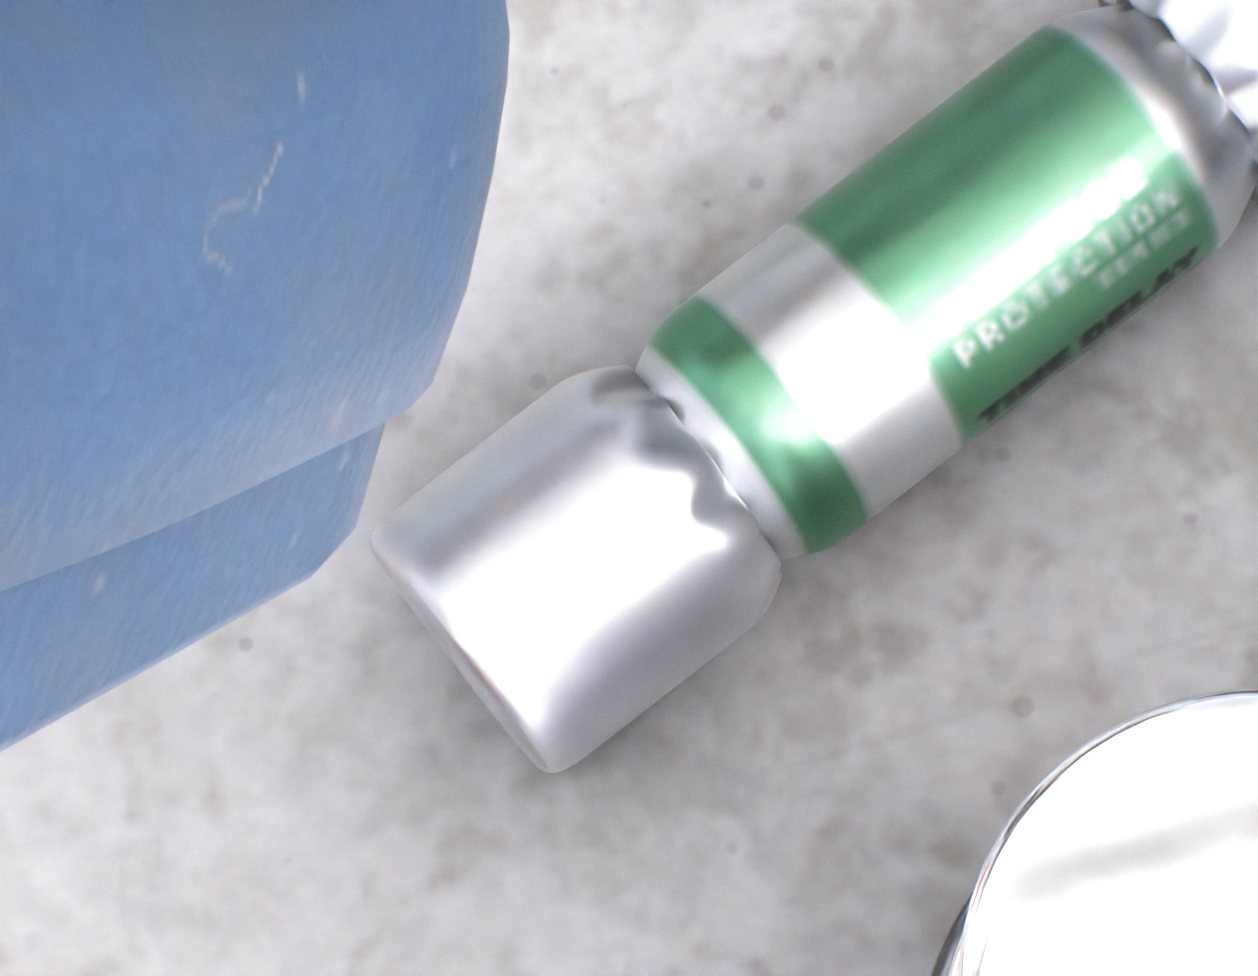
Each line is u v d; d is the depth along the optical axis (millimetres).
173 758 163
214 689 164
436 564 150
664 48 171
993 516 161
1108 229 153
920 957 156
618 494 150
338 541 63
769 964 157
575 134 170
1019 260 152
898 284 152
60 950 161
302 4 54
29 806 164
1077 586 160
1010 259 152
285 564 60
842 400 151
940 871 157
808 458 151
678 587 151
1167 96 153
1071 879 107
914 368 152
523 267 168
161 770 163
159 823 163
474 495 152
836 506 153
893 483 154
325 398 57
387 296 58
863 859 157
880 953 156
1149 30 155
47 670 52
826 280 152
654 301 167
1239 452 161
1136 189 153
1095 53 154
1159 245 154
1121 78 153
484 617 149
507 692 150
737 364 152
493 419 166
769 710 160
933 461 155
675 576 150
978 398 154
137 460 50
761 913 157
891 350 151
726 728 160
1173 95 153
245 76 51
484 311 168
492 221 169
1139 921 107
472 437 166
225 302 51
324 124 54
